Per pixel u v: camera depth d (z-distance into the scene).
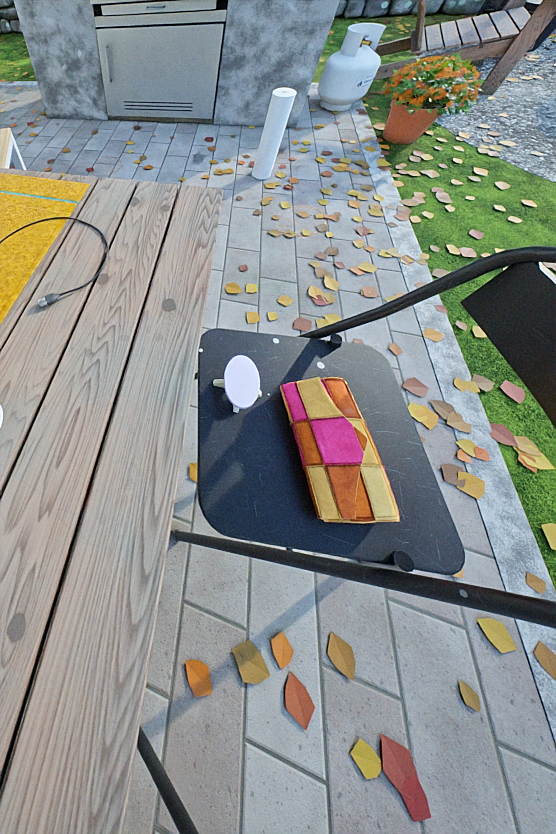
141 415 0.343
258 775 0.589
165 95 2.128
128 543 0.276
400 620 0.691
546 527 0.756
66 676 0.232
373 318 0.583
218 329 0.700
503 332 0.447
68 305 0.448
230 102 2.058
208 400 0.605
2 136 1.085
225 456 0.543
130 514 0.289
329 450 0.480
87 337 0.412
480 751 0.582
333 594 0.726
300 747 0.604
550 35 2.577
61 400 0.362
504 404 0.936
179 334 0.401
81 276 0.480
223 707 0.642
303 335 0.697
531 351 0.415
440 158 1.708
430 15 3.195
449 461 0.861
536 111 1.896
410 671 0.647
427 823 0.544
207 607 0.733
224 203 1.651
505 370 0.995
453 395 0.961
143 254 0.496
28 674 0.235
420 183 1.596
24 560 0.276
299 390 0.548
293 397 0.550
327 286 1.251
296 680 0.651
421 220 1.435
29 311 0.448
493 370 0.999
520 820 0.537
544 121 1.822
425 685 0.634
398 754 0.586
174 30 1.832
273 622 0.708
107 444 0.328
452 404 0.945
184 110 2.166
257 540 0.471
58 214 0.577
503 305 0.446
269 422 0.570
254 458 0.537
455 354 1.037
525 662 0.639
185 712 0.643
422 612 0.695
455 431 0.901
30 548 0.281
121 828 0.192
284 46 1.753
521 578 0.710
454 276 0.478
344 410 0.509
